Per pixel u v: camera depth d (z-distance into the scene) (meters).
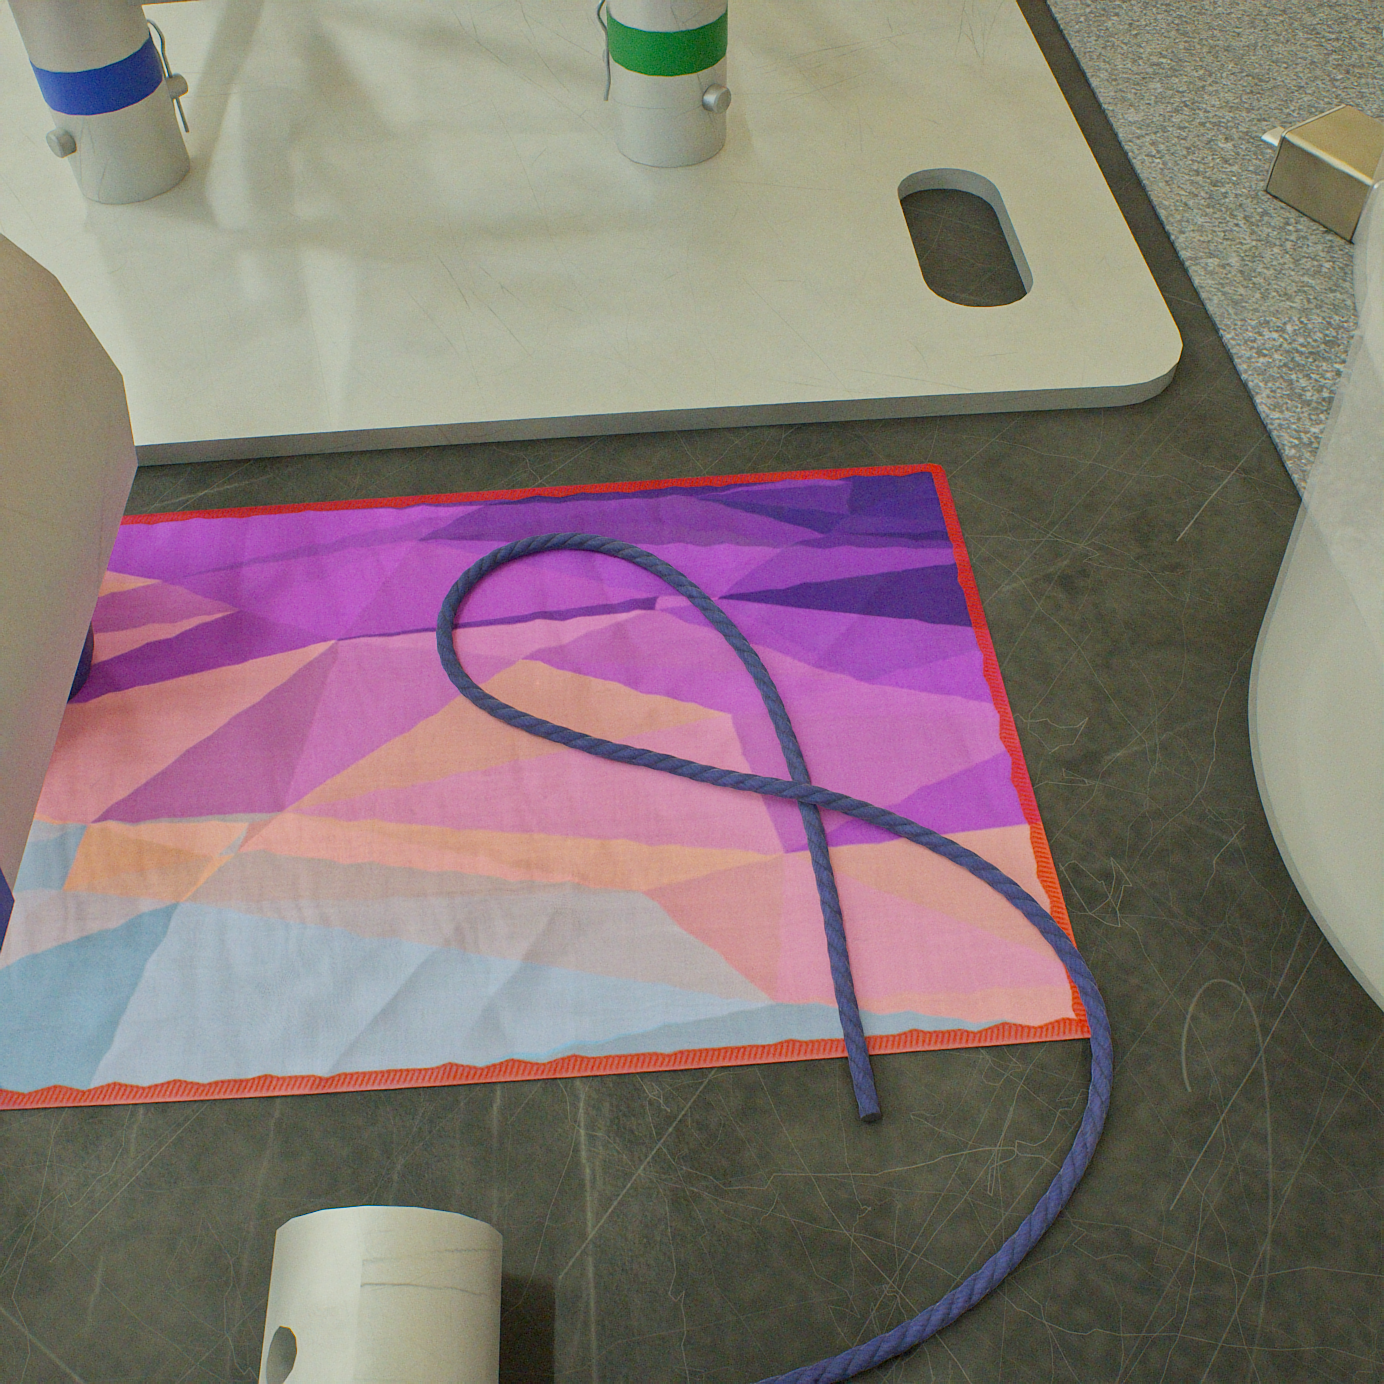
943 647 0.429
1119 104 0.630
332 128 0.608
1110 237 0.550
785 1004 0.356
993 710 0.414
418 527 0.464
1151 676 0.423
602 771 0.401
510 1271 0.316
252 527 0.465
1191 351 0.520
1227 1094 0.340
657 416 0.488
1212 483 0.475
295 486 0.478
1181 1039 0.349
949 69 0.635
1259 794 0.395
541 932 0.369
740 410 0.489
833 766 0.402
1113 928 0.369
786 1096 0.341
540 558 0.454
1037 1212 0.318
